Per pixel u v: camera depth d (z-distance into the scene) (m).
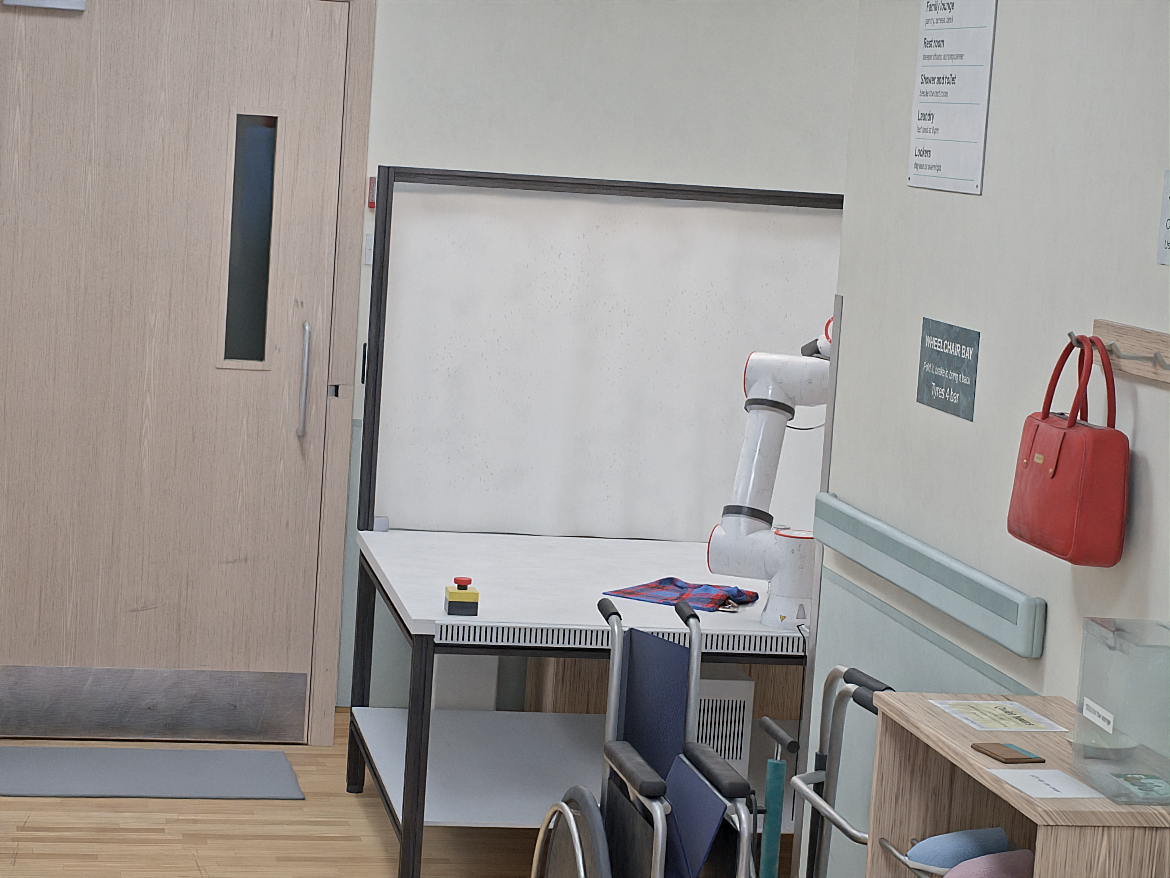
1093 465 4.284
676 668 5.382
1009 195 4.945
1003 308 4.949
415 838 6.406
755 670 7.967
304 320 8.013
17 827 7.062
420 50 7.985
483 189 7.571
